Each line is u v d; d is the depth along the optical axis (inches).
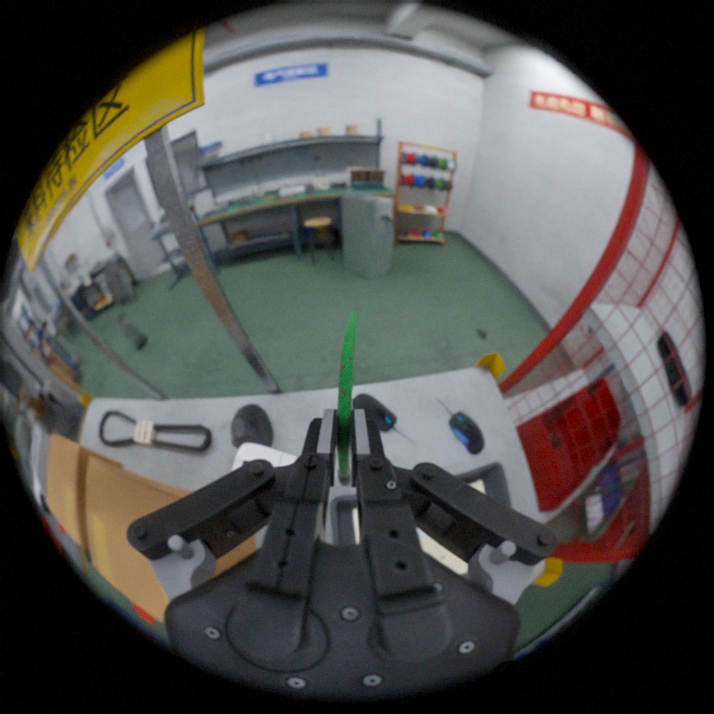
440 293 78.47
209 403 13.62
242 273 91.86
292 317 70.73
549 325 63.31
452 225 113.61
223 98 35.75
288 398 14.07
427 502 2.28
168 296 86.38
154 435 11.32
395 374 56.35
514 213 66.85
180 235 4.88
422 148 73.66
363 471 2.51
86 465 5.09
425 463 2.61
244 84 32.72
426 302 74.82
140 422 11.31
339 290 79.42
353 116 59.02
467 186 90.51
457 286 81.99
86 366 57.03
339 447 4.12
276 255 101.04
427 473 2.35
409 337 64.35
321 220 80.78
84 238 51.59
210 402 13.68
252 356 10.70
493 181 70.75
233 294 81.27
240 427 9.67
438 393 14.06
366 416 12.54
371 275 81.55
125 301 91.70
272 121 55.25
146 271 103.99
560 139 21.47
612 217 19.71
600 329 8.02
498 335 64.65
